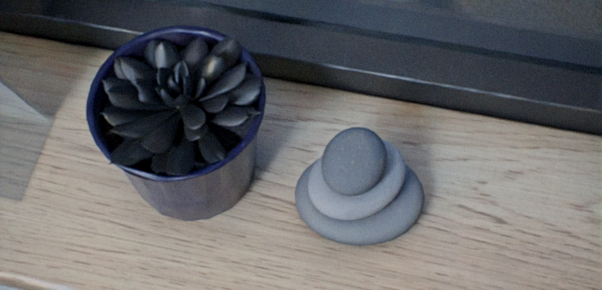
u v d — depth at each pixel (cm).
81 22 58.1
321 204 49.5
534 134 55.6
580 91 54.3
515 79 54.9
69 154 56.1
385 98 57.4
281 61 56.6
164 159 46.6
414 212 51.3
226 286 51.5
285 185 54.5
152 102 47.2
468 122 56.2
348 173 47.9
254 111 46.8
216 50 49.4
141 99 46.9
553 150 55.1
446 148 55.4
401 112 56.7
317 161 50.7
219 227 53.3
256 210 53.8
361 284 51.3
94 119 48.0
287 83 58.1
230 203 52.9
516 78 54.9
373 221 50.6
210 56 48.2
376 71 55.5
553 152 55.0
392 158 50.2
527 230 52.6
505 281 51.1
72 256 52.7
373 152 48.5
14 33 60.9
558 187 53.8
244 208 53.9
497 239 52.4
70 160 55.8
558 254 51.8
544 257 51.7
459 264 51.7
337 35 56.9
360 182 47.9
